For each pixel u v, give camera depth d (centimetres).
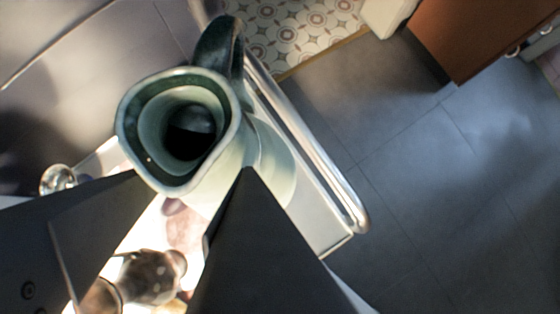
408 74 147.9
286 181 21.8
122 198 7.3
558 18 117.8
